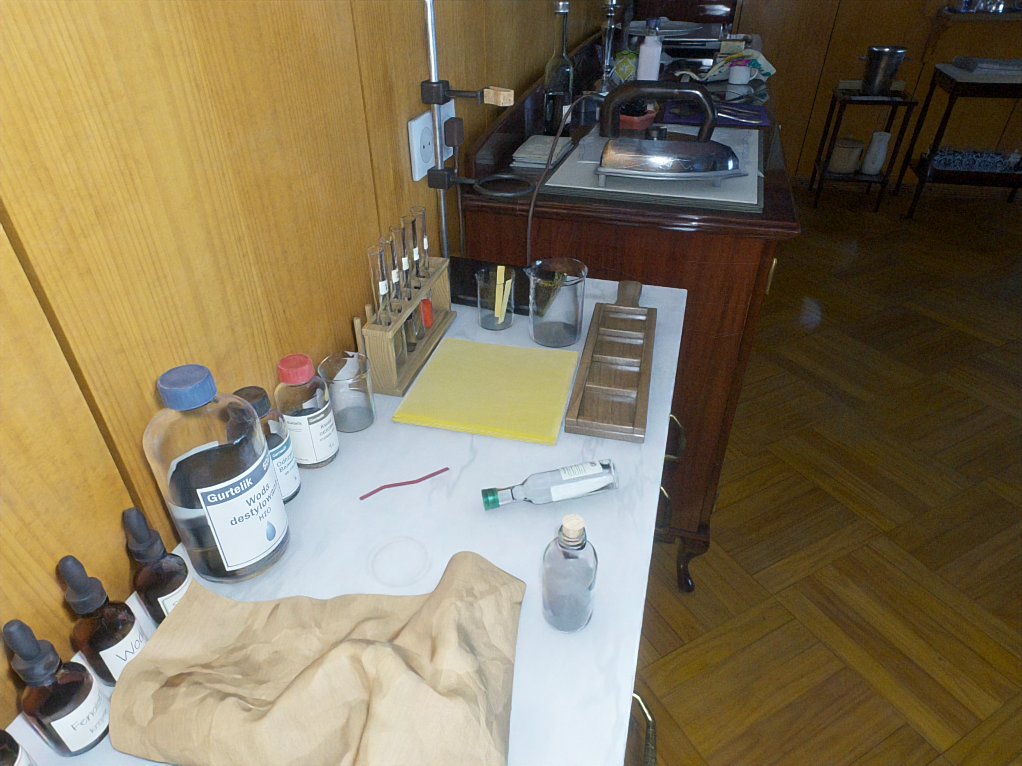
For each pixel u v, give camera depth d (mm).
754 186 1067
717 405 1195
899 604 1473
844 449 1915
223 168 579
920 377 2223
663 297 945
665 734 1235
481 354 808
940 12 3249
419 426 697
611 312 885
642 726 1248
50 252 436
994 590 1506
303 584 527
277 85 633
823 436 1965
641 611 504
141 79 484
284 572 537
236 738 381
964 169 3361
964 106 3498
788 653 1373
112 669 446
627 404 709
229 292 611
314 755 387
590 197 1068
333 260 781
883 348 2381
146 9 480
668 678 1327
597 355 778
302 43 661
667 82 1006
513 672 459
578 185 1081
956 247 3135
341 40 728
